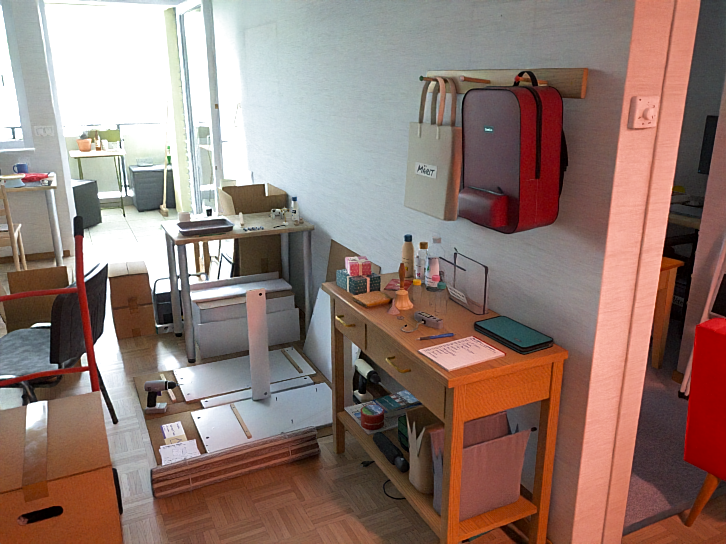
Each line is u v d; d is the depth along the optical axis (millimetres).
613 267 1724
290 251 4172
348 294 2321
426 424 2149
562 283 1862
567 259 1830
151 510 2308
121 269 3823
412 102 2503
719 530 2207
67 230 5506
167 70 6735
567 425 1925
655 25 1555
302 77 3556
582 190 1742
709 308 2955
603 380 1835
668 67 1599
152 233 6368
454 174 2168
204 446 2684
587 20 1649
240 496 2383
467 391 1742
